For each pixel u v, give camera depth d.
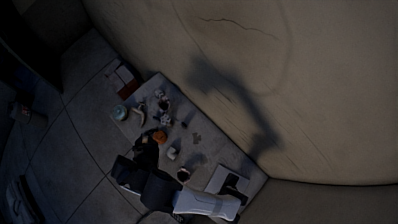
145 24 0.554
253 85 0.393
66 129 1.230
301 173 0.504
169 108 0.846
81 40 1.551
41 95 1.236
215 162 0.804
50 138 1.149
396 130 0.089
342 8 0.093
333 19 0.120
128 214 1.141
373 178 0.179
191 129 0.833
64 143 1.186
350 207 0.221
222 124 0.785
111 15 0.755
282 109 0.368
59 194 1.003
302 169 0.479
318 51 0.184
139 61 1.093
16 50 0.384
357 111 0.176
